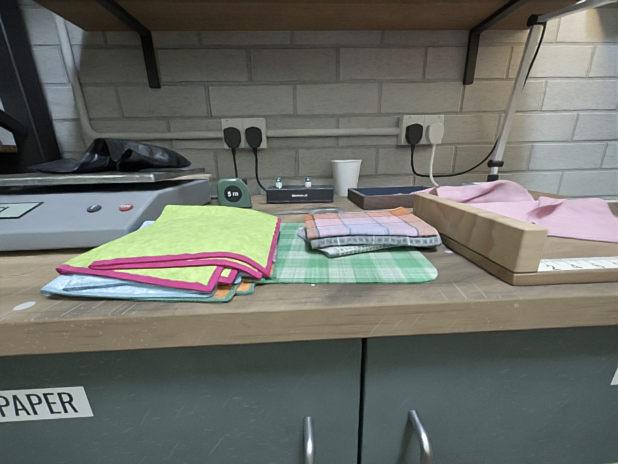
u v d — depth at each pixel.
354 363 0.234
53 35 0.651
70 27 0.648
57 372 0.222
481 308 0.200
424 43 0.694
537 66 0.724
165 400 0.236
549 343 0.238
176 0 0.530
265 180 0.779
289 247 0.310
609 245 0.266
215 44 0.673
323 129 0.730
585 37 0.709
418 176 0.798
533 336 0.235
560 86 0.742
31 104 0.628
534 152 0.793
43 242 0.300
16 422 0.235
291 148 0.756
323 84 0.711
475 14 0.611
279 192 0.594
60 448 0.247
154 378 0.228
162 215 0.321
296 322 0.195
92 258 0.226
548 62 0.722
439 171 0.796
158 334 0.193
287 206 0.574
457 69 0.717
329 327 0.198
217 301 0.198
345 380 0.239
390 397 0.248
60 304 0.202
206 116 0.721
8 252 0.322
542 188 0.828
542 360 0.244
